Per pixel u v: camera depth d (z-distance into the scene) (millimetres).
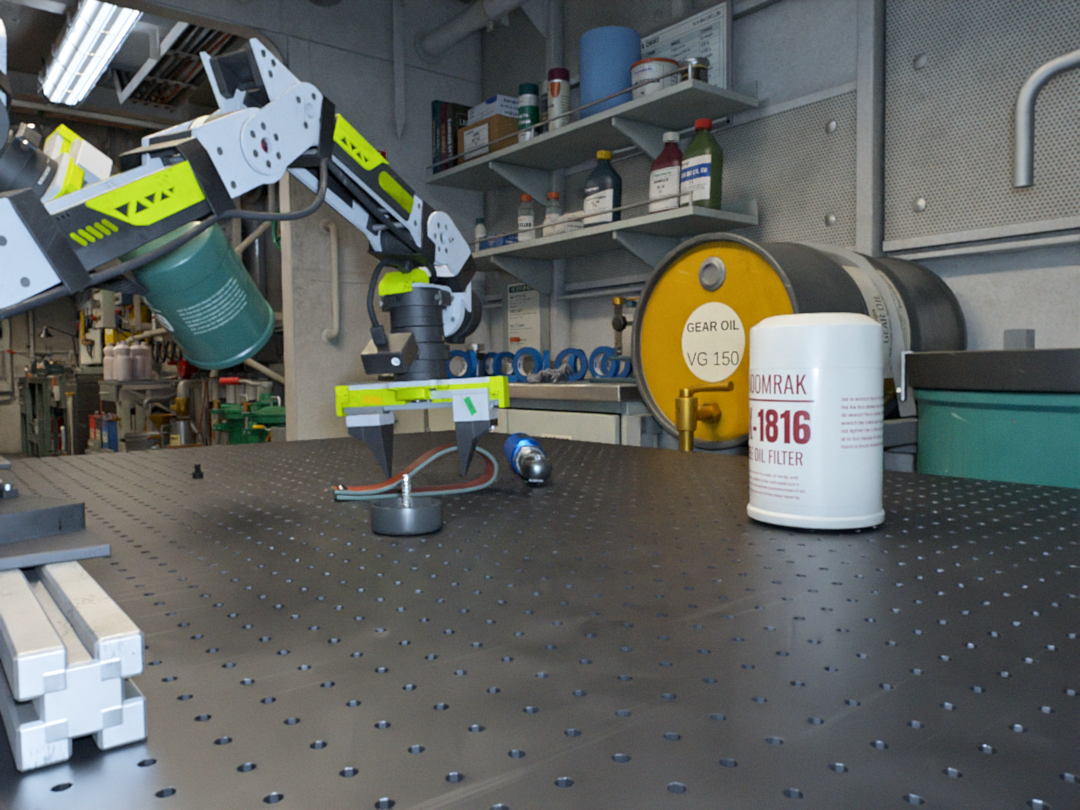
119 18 2555
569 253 2503
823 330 628
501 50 2909
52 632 290
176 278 684
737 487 879
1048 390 934
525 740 289
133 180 529
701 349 1451
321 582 507
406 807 246
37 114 3889
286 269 2618
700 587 485
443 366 851
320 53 2629
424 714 312
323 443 1464
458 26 2670
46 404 7962
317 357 2652
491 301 3059
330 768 271
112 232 508
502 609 446
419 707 318
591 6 2533
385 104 2778
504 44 2893
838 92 1887
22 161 610
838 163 1896
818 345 630
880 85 1802
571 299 2651
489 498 825
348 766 272
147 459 1232
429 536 642
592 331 2630
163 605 462
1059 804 243
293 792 255
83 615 310
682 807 244
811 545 594
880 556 558
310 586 498
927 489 849
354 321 2729
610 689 334
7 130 554
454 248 861
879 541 605
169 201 544
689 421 1377
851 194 1873
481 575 520
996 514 706
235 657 376
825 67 1946
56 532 435
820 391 631
